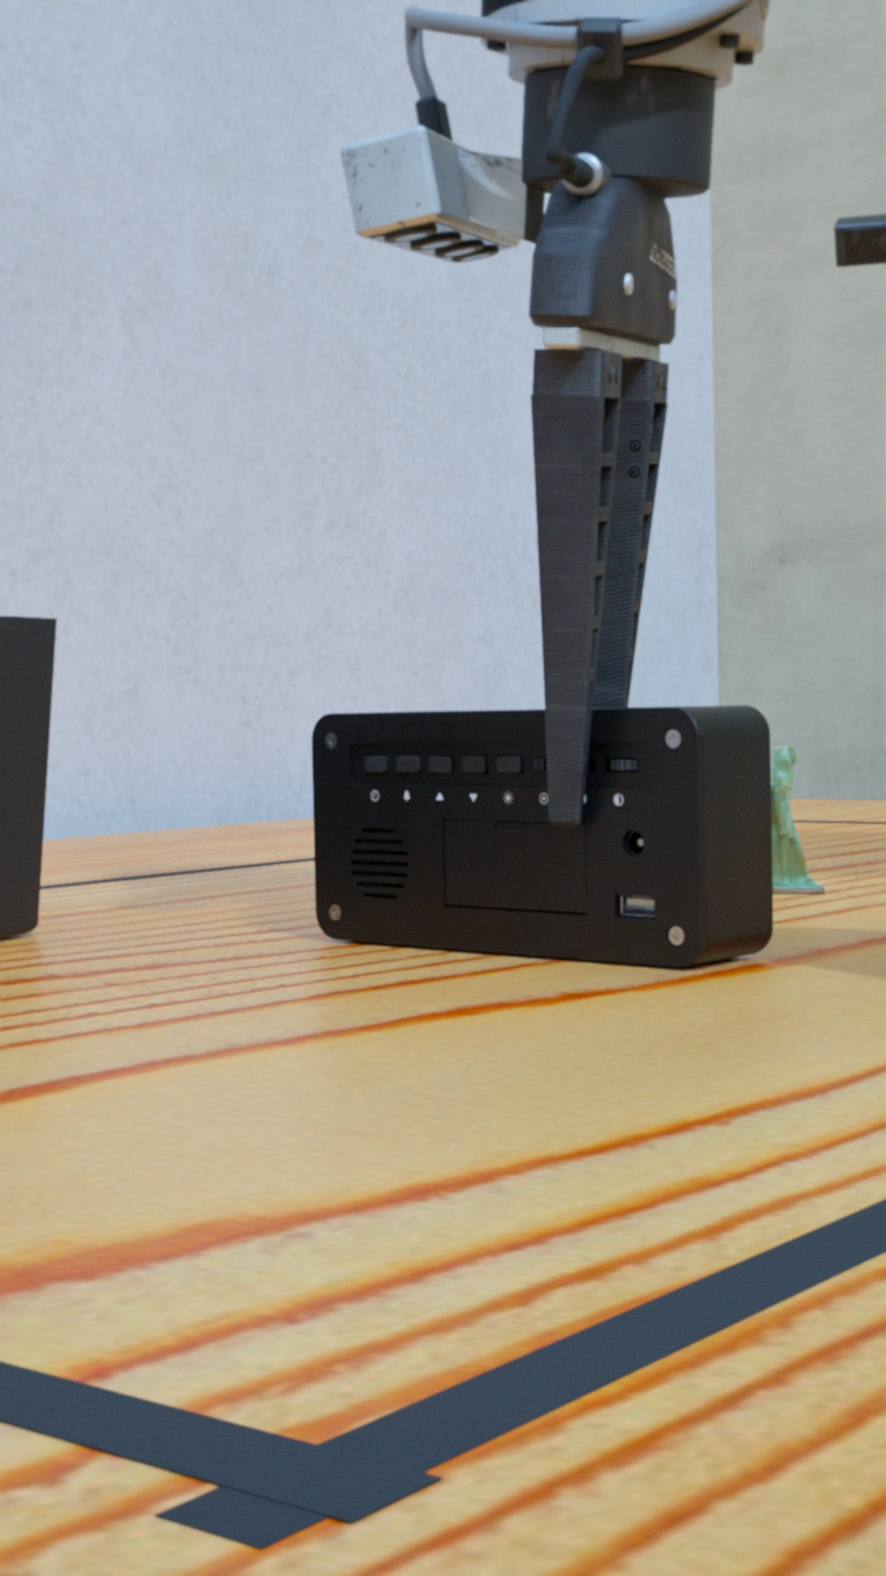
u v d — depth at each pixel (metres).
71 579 1.346
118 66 1.376
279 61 1.498
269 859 1.054
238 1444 0.218
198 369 1.436
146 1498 0.204
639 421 0.632
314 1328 0.259
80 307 1.351
